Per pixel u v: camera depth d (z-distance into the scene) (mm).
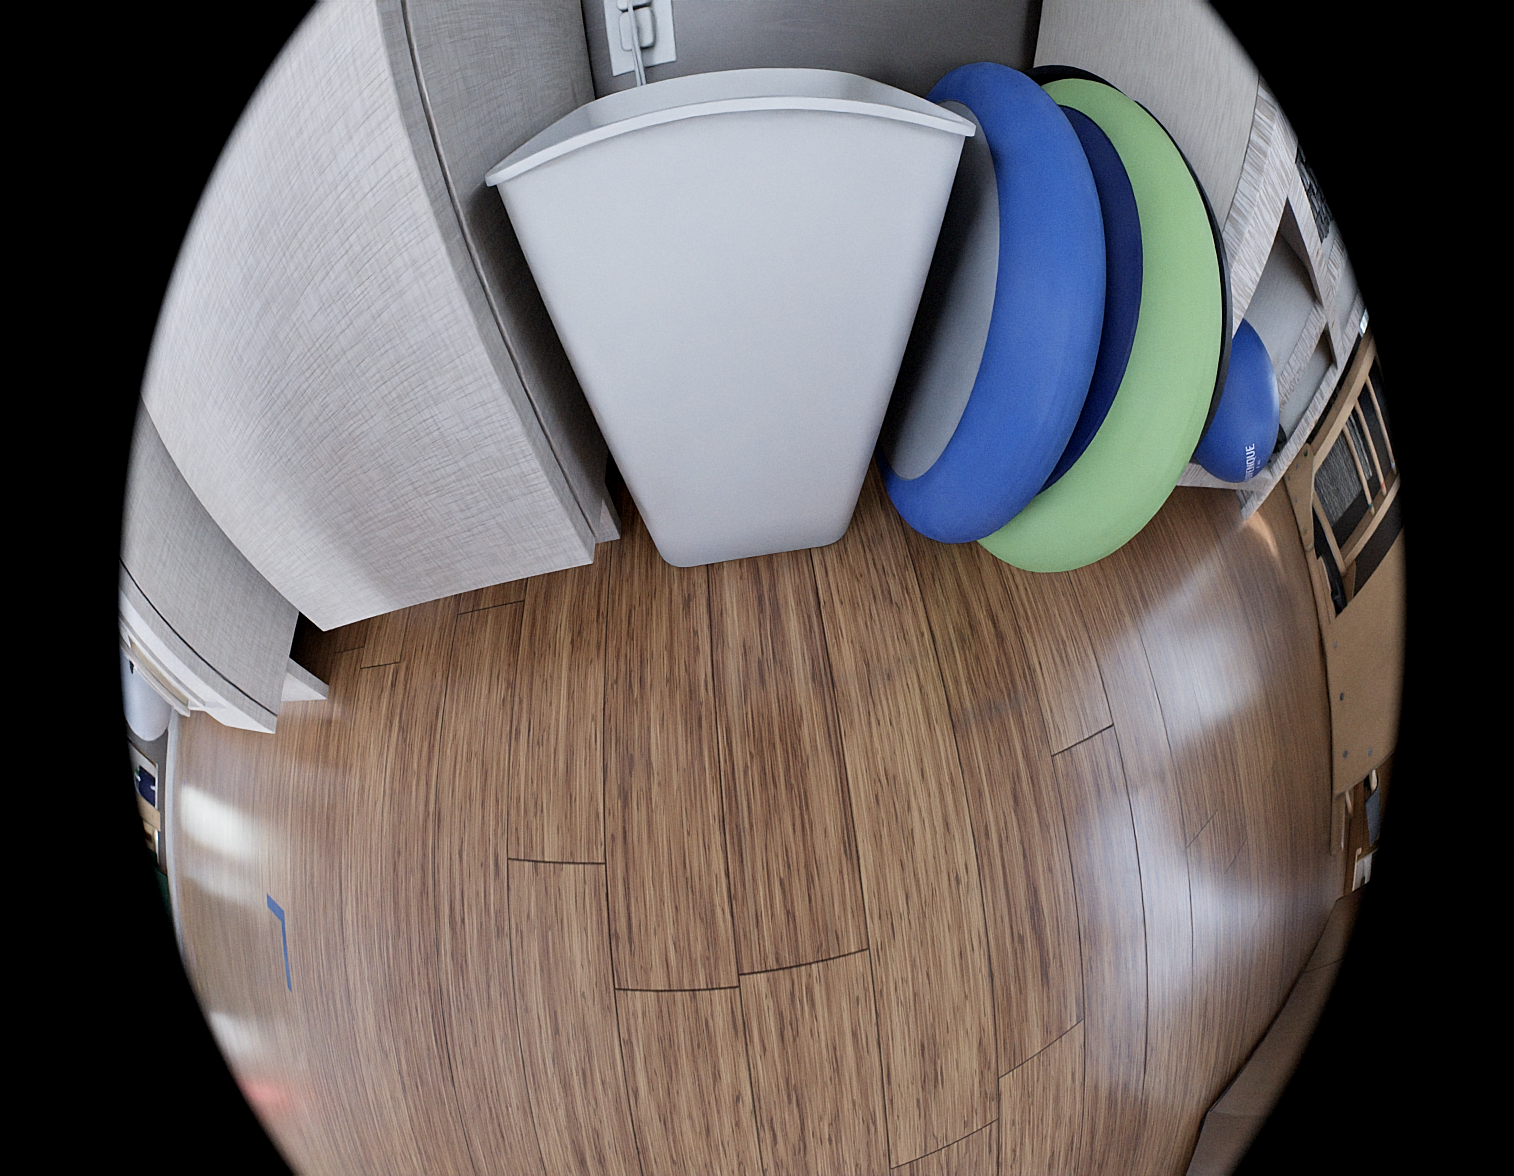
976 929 236
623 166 111
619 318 165
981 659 320
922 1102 184
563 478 234
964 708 304
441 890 244
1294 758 196
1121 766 269
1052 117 99
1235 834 203
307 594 215
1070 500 192
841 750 297
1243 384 147
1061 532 206
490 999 212
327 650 335
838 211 138
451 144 83
